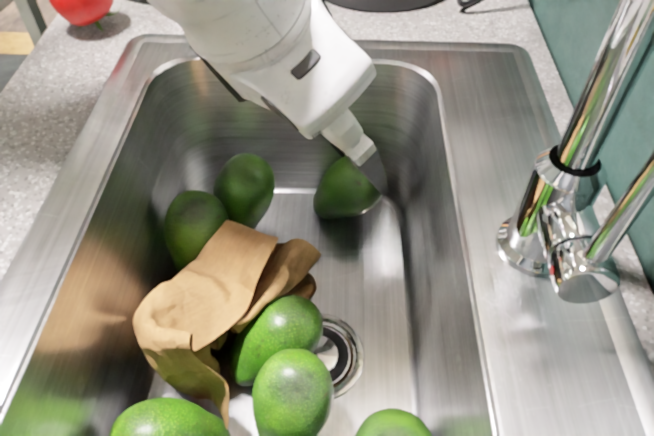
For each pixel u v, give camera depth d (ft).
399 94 1.839
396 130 1.934
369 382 1.636
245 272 1.545
